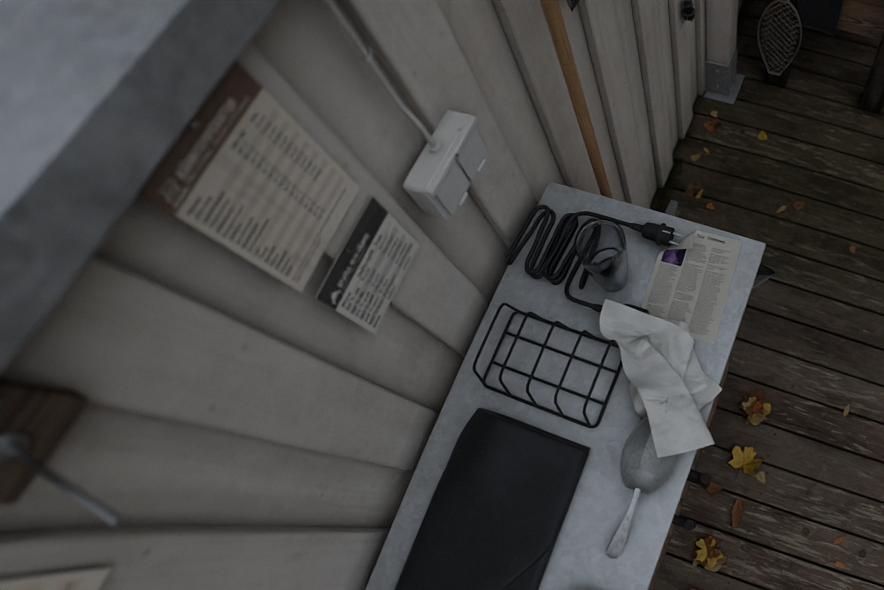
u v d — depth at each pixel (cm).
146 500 51.4
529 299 105.7
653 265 106.4
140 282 43.6
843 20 185.7
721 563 168.3
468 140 78.4
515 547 89.8
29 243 32.9
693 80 213.4
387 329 84.3
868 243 201.2
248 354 57.2
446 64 74.5
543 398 99.2
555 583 88.6
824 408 182.6
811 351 189.3
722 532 172.1
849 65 229.5
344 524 86.2
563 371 100.6
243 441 61.9
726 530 172.0
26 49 35.2
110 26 36.1
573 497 93.2
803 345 190.2
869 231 202.8
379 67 65.6
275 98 51.0
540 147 114.3
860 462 176.1
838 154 214.6
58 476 34.4
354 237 67.9
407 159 76.7
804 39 235.7
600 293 105.2
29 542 41.1
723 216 208.4
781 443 179.9
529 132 107.9
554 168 123.9
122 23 36.2
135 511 50.5
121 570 48.7
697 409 94.5
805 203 208.2
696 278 104.9
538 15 92.4
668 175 215.6
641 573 88.4
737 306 102.6
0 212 31.4
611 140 150.9
